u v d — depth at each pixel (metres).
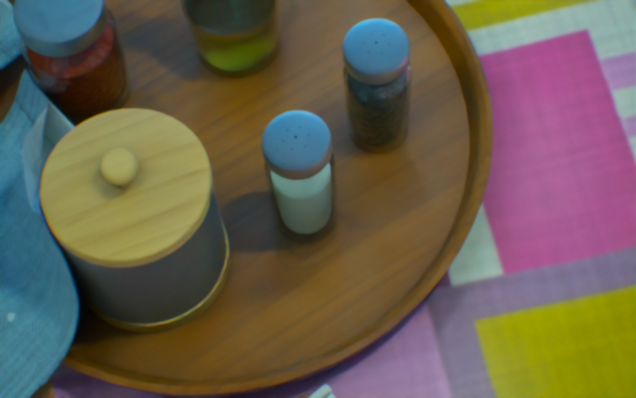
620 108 0.924
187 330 0.852
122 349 0.848
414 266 0.864
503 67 0.944
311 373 0.823
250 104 0.925
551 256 0.877
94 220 0.773
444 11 0.931
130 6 0.966
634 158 0.907
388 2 0.957
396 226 0.878
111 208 0.775
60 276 0.825
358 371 0.848
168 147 0.793
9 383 0.829
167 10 0.963
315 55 0.940
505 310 0.862
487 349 0.851
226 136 0.914
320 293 0.859
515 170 0.907
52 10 0.849
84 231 0.771
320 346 0.843
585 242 0.880
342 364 0.851
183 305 0.835
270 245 0.876
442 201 0.884
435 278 0.841
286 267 0.868
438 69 0.930
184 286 0.817
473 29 0.959
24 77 0.906
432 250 0.869
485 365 0.846
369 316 0.850
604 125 0.919
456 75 0.927
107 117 0.805
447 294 0.869
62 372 0.857
